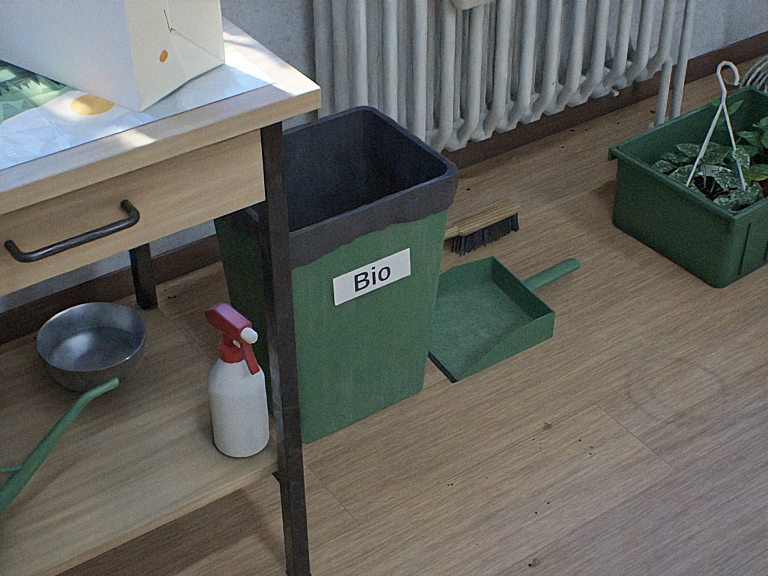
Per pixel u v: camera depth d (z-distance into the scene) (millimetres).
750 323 2176
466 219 2327
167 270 2267
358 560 1761
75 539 1515
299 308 1751
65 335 1772
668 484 1873
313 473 1897
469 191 2515
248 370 1562
